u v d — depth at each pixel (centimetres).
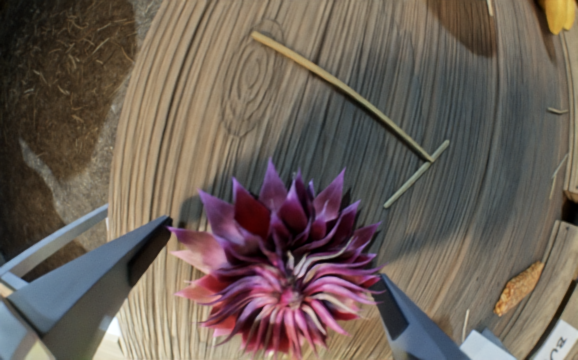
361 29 8.7
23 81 64.2
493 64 10.3
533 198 13.6
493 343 13.3
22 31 53.9
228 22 7.8
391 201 9.9
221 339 10.1
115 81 81.1
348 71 8.9
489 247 12.7
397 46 9.1
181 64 7.8
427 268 11.5
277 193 7.9
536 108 12.1
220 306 7.7
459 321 13.9
